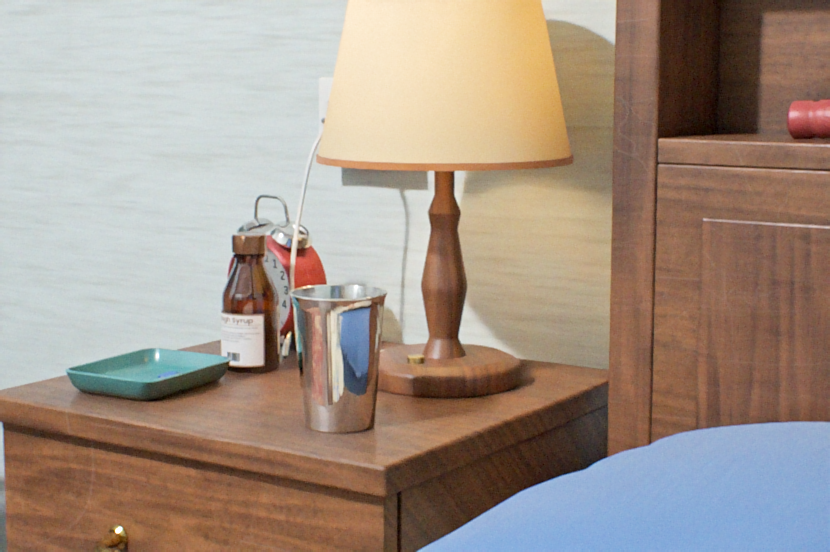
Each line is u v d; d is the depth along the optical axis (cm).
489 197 146.0
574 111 139.8
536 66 124.7
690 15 123.4
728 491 84.2
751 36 126.9
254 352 136.5
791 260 114.5
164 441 117.9
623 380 124.1
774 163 114.8
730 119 128.8
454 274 131.1
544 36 126.9
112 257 175.5
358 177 154.5
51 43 177.0
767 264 115.6
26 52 179.5
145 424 118.9
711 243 118.0
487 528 86.8
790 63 125.3
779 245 114.9
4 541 192.1
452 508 115.6
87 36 173.6
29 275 183.7
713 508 82.7
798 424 97.4
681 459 90.6
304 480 110.5
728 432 97.9
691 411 121.0
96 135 174.6
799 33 124.6
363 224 154.8
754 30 126.7
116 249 175.0
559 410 127.0
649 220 121.2
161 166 169.5
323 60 155.2
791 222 114.6
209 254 167.0
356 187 154.8
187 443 116.5
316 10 155.0
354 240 155.7
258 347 136.5
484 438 117.1
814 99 124.6
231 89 162.5
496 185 145.4
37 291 183.3
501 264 146.1
